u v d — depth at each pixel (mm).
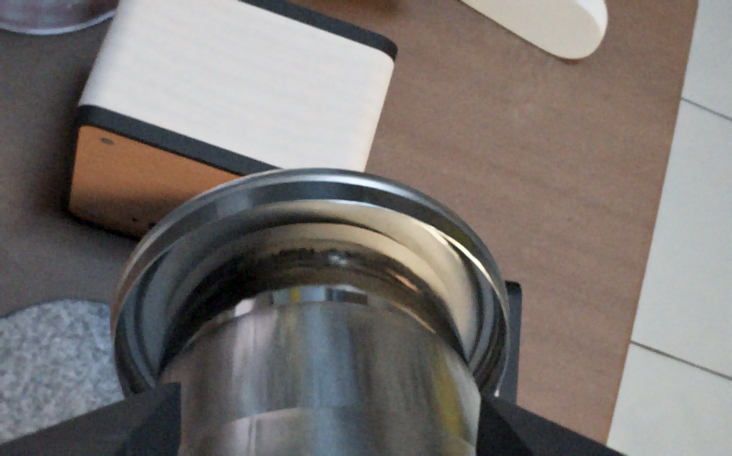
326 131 406
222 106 400
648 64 557
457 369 226
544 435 176
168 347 237
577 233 521
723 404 1342
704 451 1318
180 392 197
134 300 257
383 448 193
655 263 1376
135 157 406
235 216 244
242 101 402
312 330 216
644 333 1345
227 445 196
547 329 504
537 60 543
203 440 200
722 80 1478
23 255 462
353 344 214
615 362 507
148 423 177
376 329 219
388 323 222
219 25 409
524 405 491
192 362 221
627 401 1315
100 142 402
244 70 406
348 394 203
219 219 234
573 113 539
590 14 516
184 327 234
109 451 160
